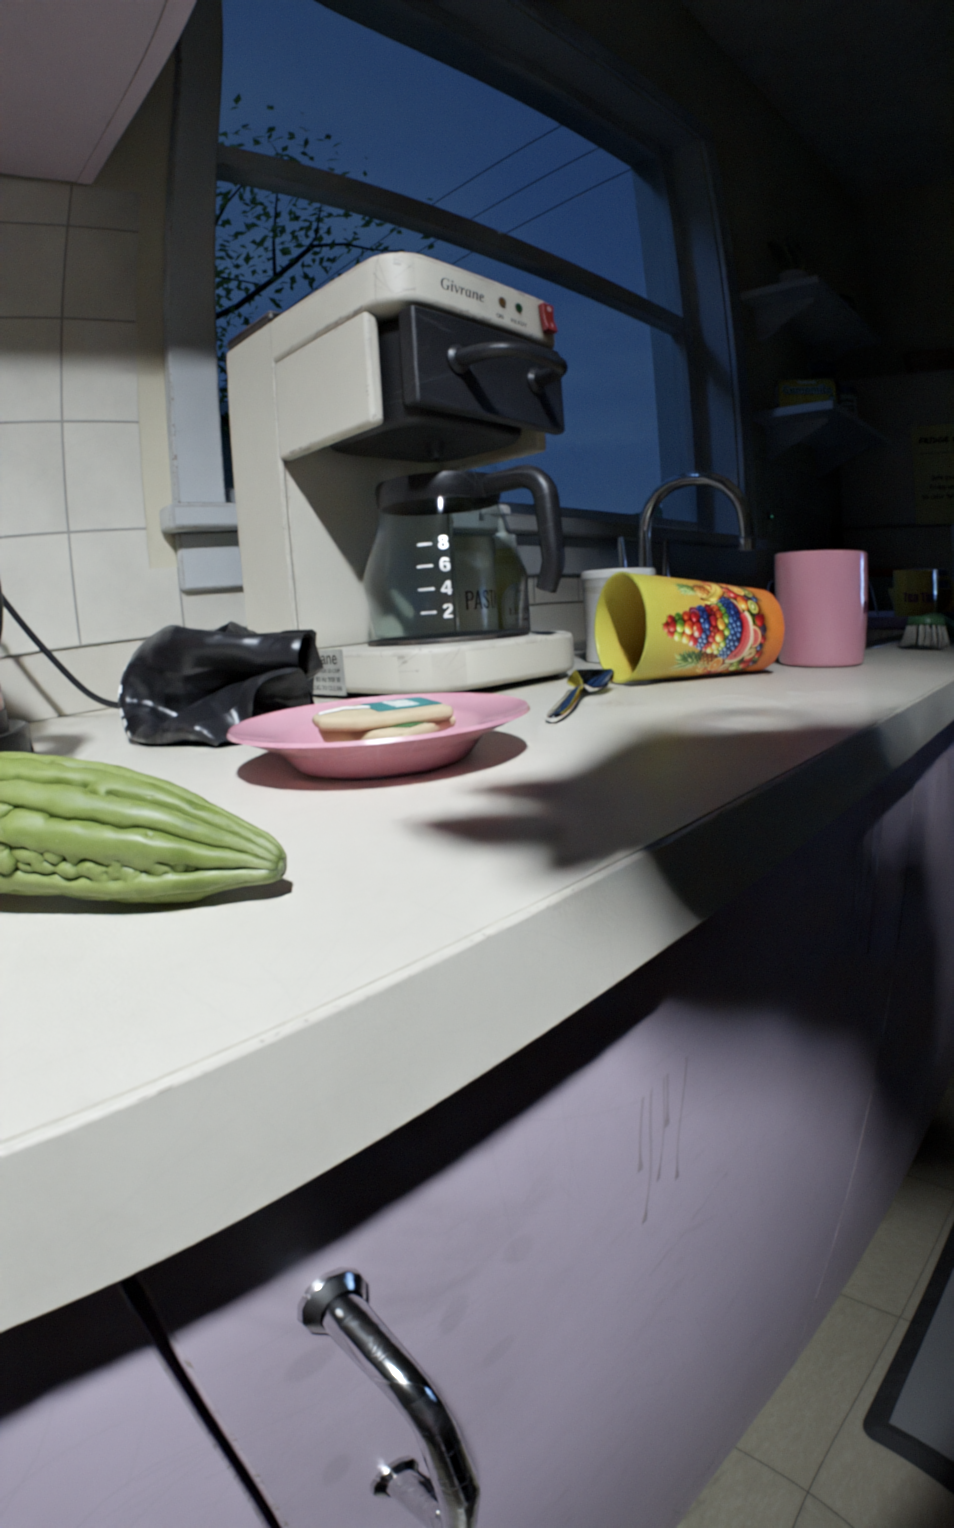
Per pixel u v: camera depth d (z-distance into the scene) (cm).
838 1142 49.0
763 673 53.7
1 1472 9.2
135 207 56.6
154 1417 11.5
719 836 20.5
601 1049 21.5
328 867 18.0
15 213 48.5
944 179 183.1
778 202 159.4
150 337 61.8
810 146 179.3
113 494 62.1
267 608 58.3
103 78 38.6
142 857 14.7
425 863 17.9
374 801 24.1
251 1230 13.2
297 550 55.4
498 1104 18.3
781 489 164.1
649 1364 30.3
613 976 17.3
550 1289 21.7
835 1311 80.0
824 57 135.2
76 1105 8.8
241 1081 10.3
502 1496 22.6
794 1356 63.8
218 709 38.1
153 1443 11.4
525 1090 19.1
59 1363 10.0
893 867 46.5
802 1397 67.4
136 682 40.4
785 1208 41.5
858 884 40.1
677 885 19.0
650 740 31.0
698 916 20.2
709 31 130.0
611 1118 22.7
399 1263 16.4
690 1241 30.1
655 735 32.0
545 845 18.6
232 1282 12.9
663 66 117.3
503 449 59.6
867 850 40.6
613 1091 22.5
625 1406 29.5
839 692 41.9
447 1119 17.0
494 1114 18.2
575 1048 20.5
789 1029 34.5
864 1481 55.3
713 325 141.9
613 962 17.2
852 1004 43.6
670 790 22.9
